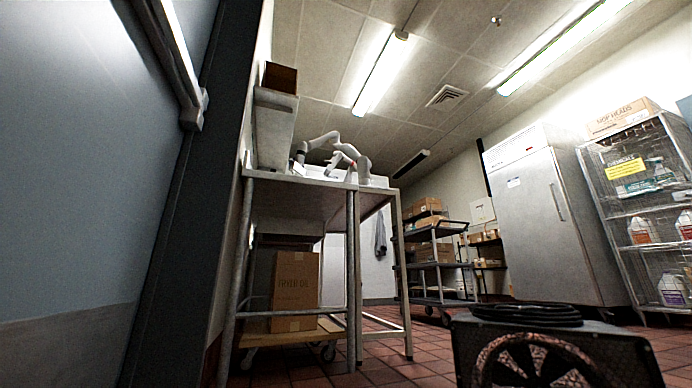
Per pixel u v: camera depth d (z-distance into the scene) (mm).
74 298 464
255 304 2053
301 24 2266
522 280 2507
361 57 2609
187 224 826
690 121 1873
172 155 829
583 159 2404
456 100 3224
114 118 522
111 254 560
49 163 384
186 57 705
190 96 814
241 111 1033
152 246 754
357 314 1149
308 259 1282
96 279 519
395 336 1165
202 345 737
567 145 2547
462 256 4314
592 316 2472
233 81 1065
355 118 3592
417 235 2457
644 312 2111
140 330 689
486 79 2904
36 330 390
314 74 2821
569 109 2937
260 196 1351
